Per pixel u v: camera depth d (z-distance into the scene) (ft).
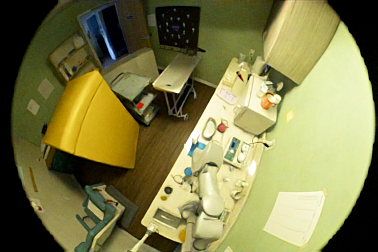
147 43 5.983
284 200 0.992
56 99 3.222
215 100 3.603
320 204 0.373
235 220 1.743
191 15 3.821
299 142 1.309
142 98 5.263
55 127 1.463
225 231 1.651
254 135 3.088
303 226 0.380
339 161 0.386
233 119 3.032
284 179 1.276
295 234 0.386
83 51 3.722
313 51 0.923
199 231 0.583
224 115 3.356
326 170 0.546
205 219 0.712
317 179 0.630
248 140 3.010
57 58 2.149
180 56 4.758
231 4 2.718
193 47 5.593
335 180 0.340
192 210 1.941
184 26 4.537
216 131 3.104
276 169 1.635
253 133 3.054
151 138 5.941
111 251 1.310
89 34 6.911
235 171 2.605
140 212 4.028
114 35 7.638
